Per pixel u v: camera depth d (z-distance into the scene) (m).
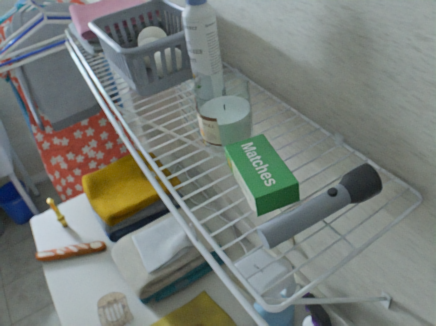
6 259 2.011
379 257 0.668
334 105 0.593
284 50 0.638
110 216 1.063
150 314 0.954
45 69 1.366
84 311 0.938
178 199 0.502
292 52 0.622
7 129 2.274
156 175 1.272
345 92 0.561
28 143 2.423
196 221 0.472
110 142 1.799
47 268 1.038
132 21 0.918
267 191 0.470
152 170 1.291
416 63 0.441
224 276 0.454
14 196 2.304
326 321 0.752
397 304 0.686
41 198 2.459
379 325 0.778
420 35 0.420
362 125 0.561
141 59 0.655
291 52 0.625
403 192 0.517
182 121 1.276
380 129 0.535
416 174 0.514
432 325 0.626
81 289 0.994
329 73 0.572
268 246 0.428
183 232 1.039
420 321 0.650
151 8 0.856
